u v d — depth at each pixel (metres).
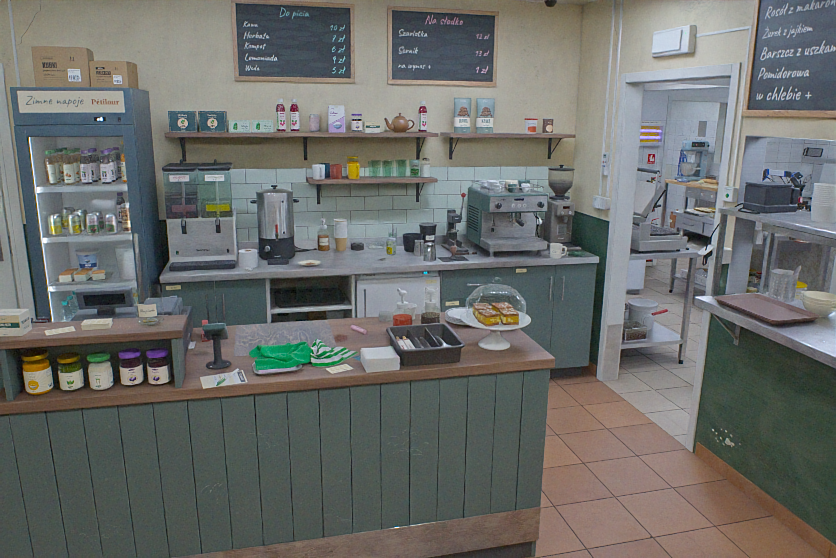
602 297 4.490
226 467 2.420
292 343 2.579
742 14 3.047
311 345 2.560
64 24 3.794
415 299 4.127
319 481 2.364
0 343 1.965
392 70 4.319
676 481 3.296
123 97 3.385
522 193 4.242
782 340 2.673
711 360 3.401
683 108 10.639
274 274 3.839
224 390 2.177
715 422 3.390
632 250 4.670
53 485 2.128
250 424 2.245
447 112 4.491
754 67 2.977
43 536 2.161
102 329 2.086
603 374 4.540
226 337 2.373
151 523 2.247
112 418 2.122
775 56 2.849
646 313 4.992
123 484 2.186
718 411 3.363
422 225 4.504
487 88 4.519
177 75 4.016
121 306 2.338
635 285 6.731
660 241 4.573
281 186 4.335
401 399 2.366
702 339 3.449
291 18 4.087
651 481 3.295
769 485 3.026
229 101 4.129
